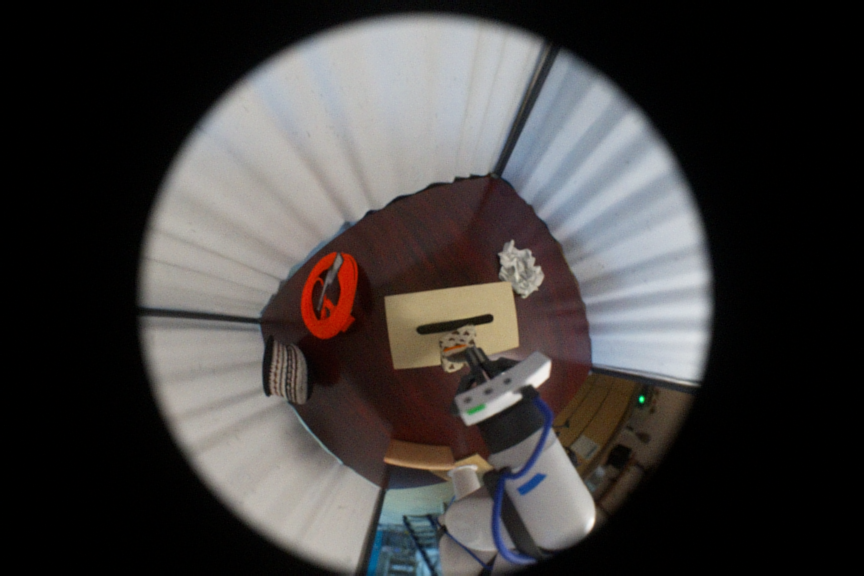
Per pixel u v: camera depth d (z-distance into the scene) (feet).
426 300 0.978
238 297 0.668
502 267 1.322
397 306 0.972
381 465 0.971
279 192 0.451
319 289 1.307
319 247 3.588
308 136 0.227
